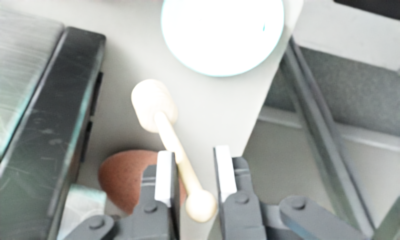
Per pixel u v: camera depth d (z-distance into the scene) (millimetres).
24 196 221
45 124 268
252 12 371
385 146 1505
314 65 1431
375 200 1263
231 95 432
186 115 441
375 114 1527
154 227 167
